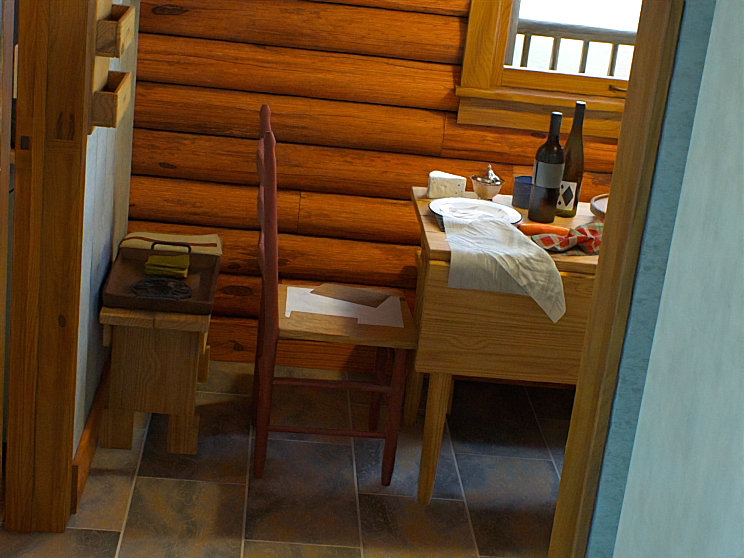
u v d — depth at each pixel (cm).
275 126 444.4
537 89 450.6
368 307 399.3
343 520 372.3
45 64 310.3
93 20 317.8
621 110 444.0
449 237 368.4
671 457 162.4
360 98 444.9
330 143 449.3
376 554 357.3
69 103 314.7
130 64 415.9
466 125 448.5
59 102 314.5
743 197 145.8
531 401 464.5
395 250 461.7
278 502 377.8
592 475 185.5
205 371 446.9
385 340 377.7
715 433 148.0
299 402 442.3
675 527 158.7
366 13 435.6
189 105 440.3
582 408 190.4
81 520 356.7
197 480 384.6
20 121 315.2
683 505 156.5
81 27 309.3
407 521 375.8
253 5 432.3
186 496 375.1
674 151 172.1
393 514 378.7
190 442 397.8
